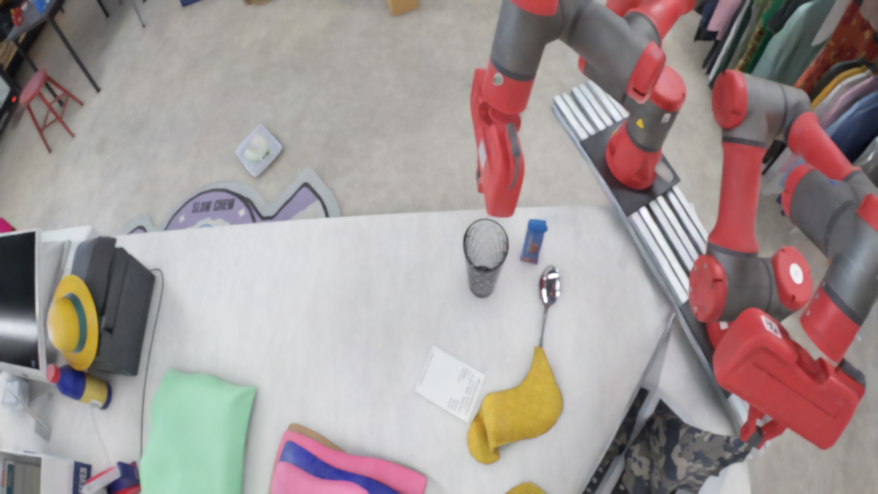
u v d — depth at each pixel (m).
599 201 1.913
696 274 0.577
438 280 0.792
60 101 2.382
